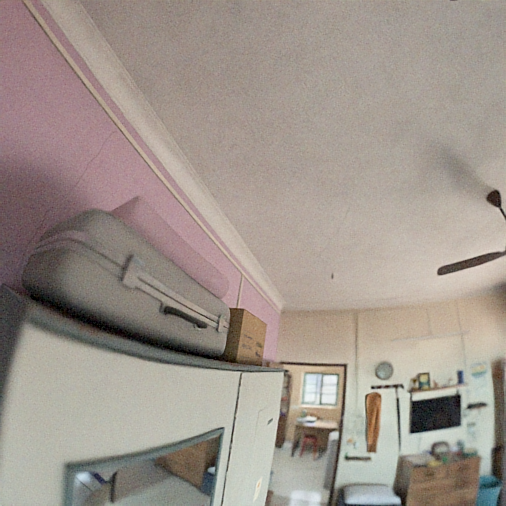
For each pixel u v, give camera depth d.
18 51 0.245
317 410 3.785
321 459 2.766
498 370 1.273
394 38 0.411
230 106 0.791
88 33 0.430
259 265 2.067
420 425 1.474
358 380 2.149
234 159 1.051
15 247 0.372
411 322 2.239
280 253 1.826
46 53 0.338
